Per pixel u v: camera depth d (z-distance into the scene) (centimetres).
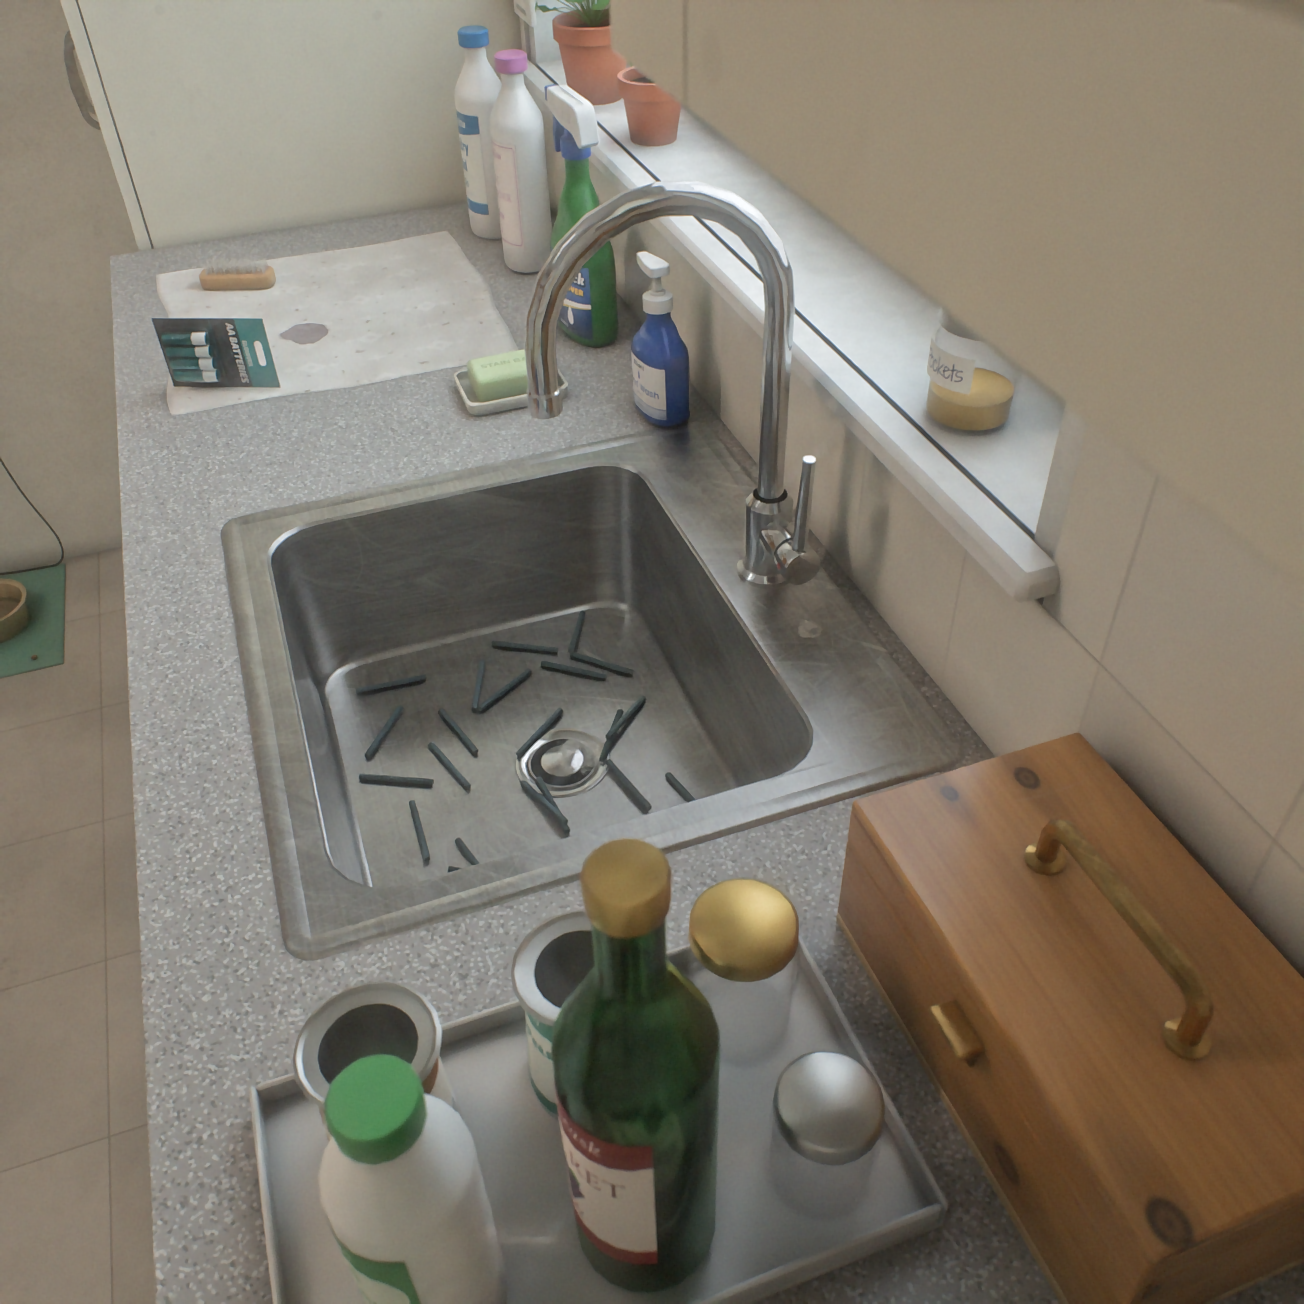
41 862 199.8
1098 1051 57.7
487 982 75.3
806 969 73.9
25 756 218.8
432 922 78.7
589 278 134.3
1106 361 20.4
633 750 113.9
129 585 107.5
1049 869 65.7
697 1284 60.8
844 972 75.2
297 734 92.2
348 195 170.9
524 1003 61.4
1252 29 16.0
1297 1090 56.0
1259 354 17.2
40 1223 154.4
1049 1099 56.1
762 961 63.6
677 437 124.2
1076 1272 57.7
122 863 199.3
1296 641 58.0
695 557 109.0
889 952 70.6
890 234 26.1
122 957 185.1
